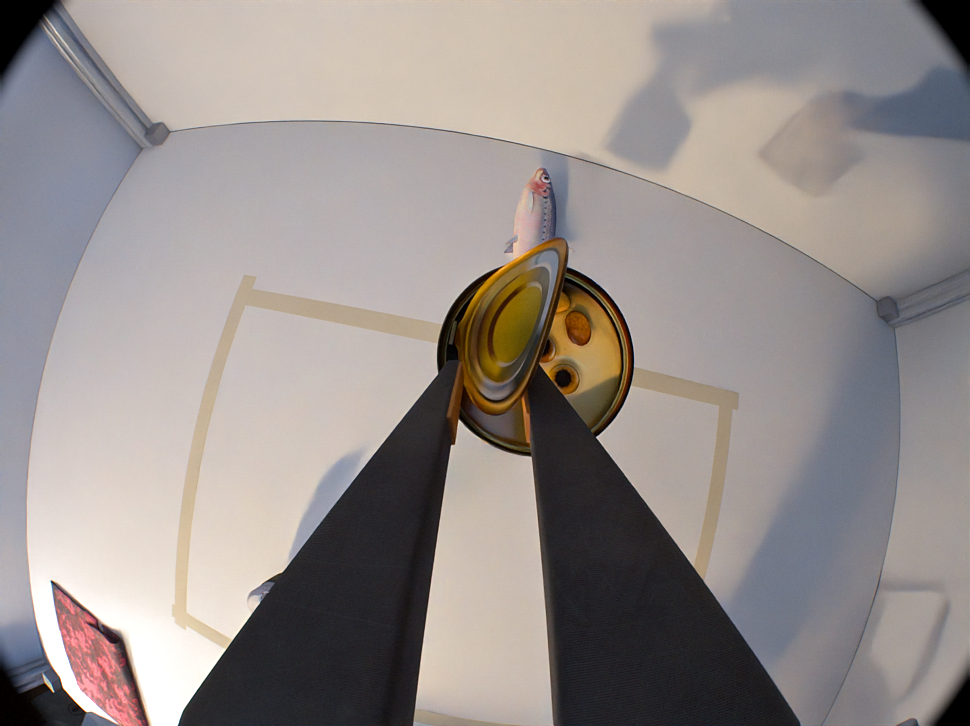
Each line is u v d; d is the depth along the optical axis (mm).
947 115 107
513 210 440
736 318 428
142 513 332
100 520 320
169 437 358
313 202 432
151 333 384
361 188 439
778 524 373
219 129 464
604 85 333
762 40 196
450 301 410
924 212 239
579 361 147
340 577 50
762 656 330
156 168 446
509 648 334
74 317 379
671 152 399
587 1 232
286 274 409
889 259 359
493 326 129
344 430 375
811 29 152
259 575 334
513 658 331
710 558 362
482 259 423
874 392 423
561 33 278
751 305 434
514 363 108
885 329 454
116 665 250
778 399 408
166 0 185
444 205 437
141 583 309
